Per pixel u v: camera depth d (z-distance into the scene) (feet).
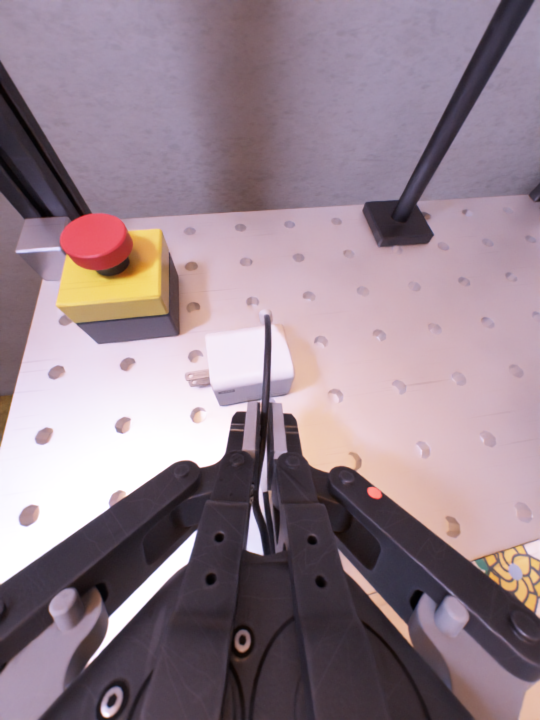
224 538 0.218
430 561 0.227
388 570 0.253
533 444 0.672
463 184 1.680
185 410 0.667
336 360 0.746
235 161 1.368
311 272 0.878
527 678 0.180
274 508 0.333
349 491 0.287
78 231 0.554
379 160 1.471
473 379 0.741
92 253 0.531
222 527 0.226
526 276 0.916
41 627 0.189
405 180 1.599
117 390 0.681
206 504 0.245
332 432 0.661
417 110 1.285
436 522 0.589
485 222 1.026
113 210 1.502
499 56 0.577
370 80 1.158
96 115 1.129
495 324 0.824
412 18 1.013
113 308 0.606
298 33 1.005
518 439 0.676
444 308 0.841
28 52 0.950
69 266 0.618
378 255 0.925
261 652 0.173
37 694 0.165
